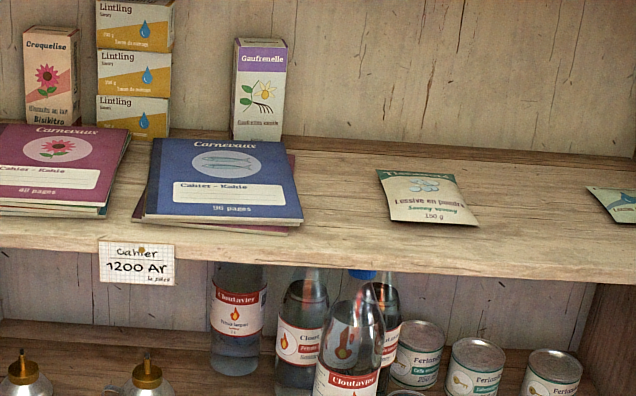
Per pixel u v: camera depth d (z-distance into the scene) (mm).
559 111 1143
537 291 1271
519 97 1137
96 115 1113
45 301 1310
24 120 1173
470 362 1169
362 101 1149
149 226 907
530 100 1138
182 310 1308
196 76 1142
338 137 1173
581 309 1283
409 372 1203
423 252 885
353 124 1164
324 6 1093
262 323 1203
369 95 1144
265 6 1096
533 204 1008
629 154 1167
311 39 1113
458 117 1153
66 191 918
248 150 1066
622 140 1158
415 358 1190
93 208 900
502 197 1022
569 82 1125
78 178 950
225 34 1115
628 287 1154
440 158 1126
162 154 1041
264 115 1103
